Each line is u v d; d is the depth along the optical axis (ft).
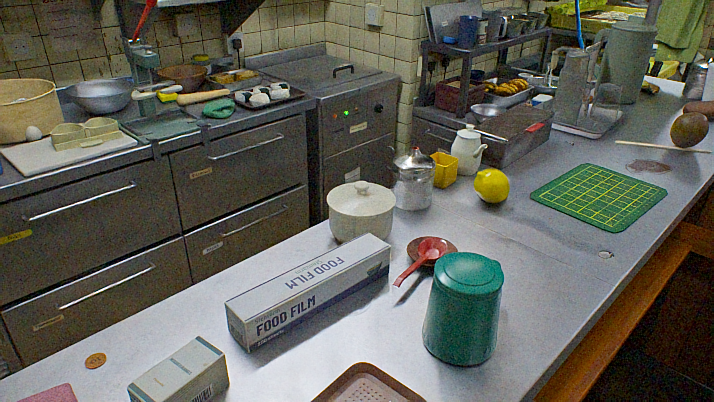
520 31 7.760
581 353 3.422
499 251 2.628
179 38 6.783
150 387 1.641
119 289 5.472
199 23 6.902
